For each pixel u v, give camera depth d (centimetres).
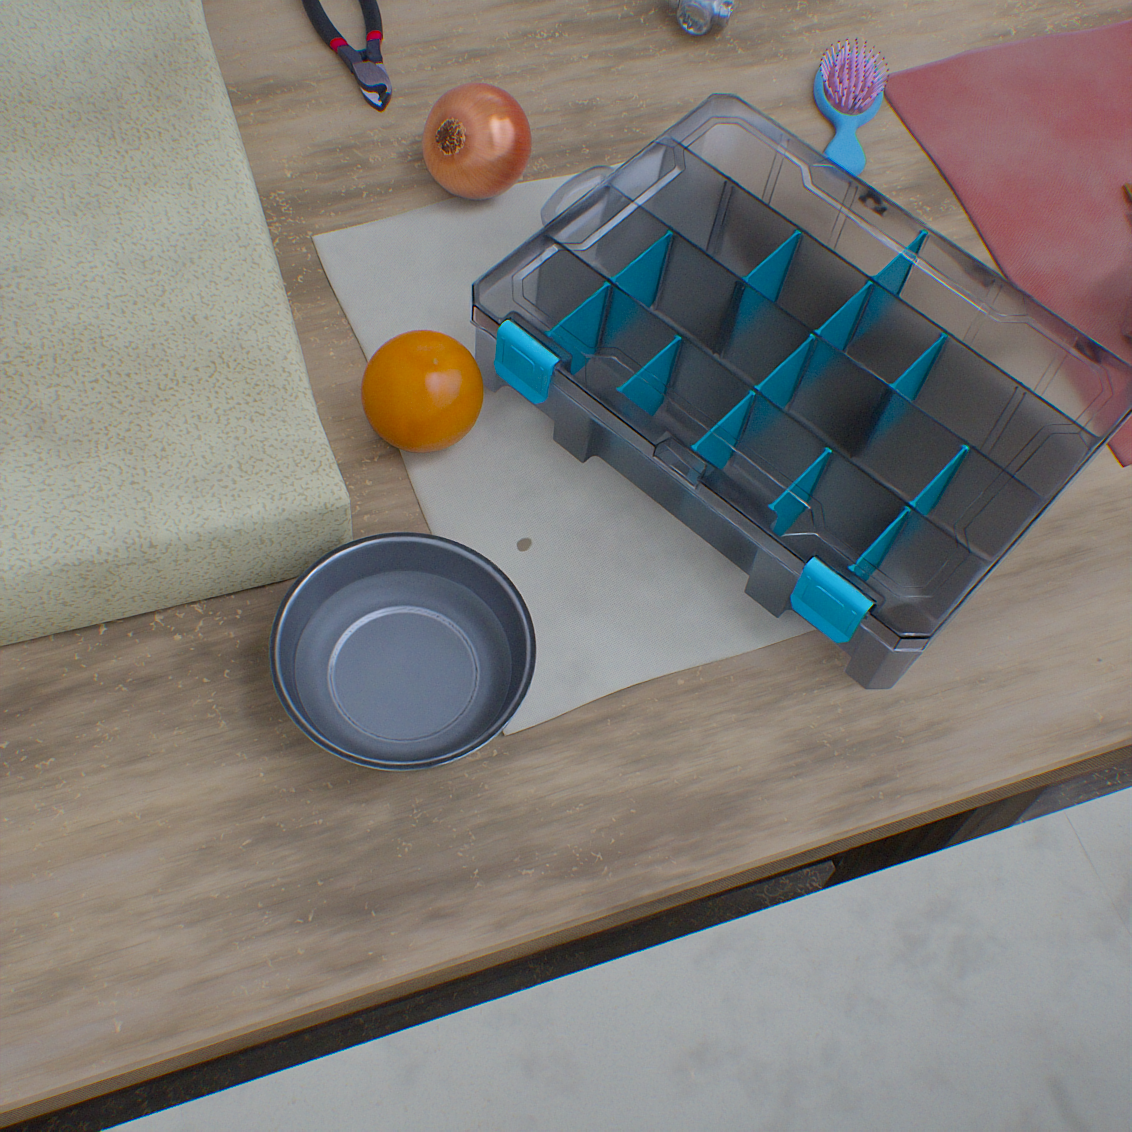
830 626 90.5
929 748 92.6
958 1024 84.5
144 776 88.0
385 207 110.5
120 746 88.8
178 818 86.9
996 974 86.0
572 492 99.6
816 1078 82.5
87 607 89.1
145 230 97.5
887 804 90.6
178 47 105.7
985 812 118.9
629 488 100.1
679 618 95.6
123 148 100.8
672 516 99.3
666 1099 81.3
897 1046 83.6
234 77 115.8
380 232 109.2
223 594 93.7
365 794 88.5
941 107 119.7
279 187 110.7
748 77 120.0
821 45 122.4
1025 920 87.7
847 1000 84.7
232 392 91.9
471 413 96.7
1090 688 95.5
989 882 88.7
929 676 95.0
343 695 89.0
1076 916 88.1
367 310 105.6
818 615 90.7
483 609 91.5
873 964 85.8
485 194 108.5
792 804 90.1
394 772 89.3
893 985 85.3
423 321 105.5
